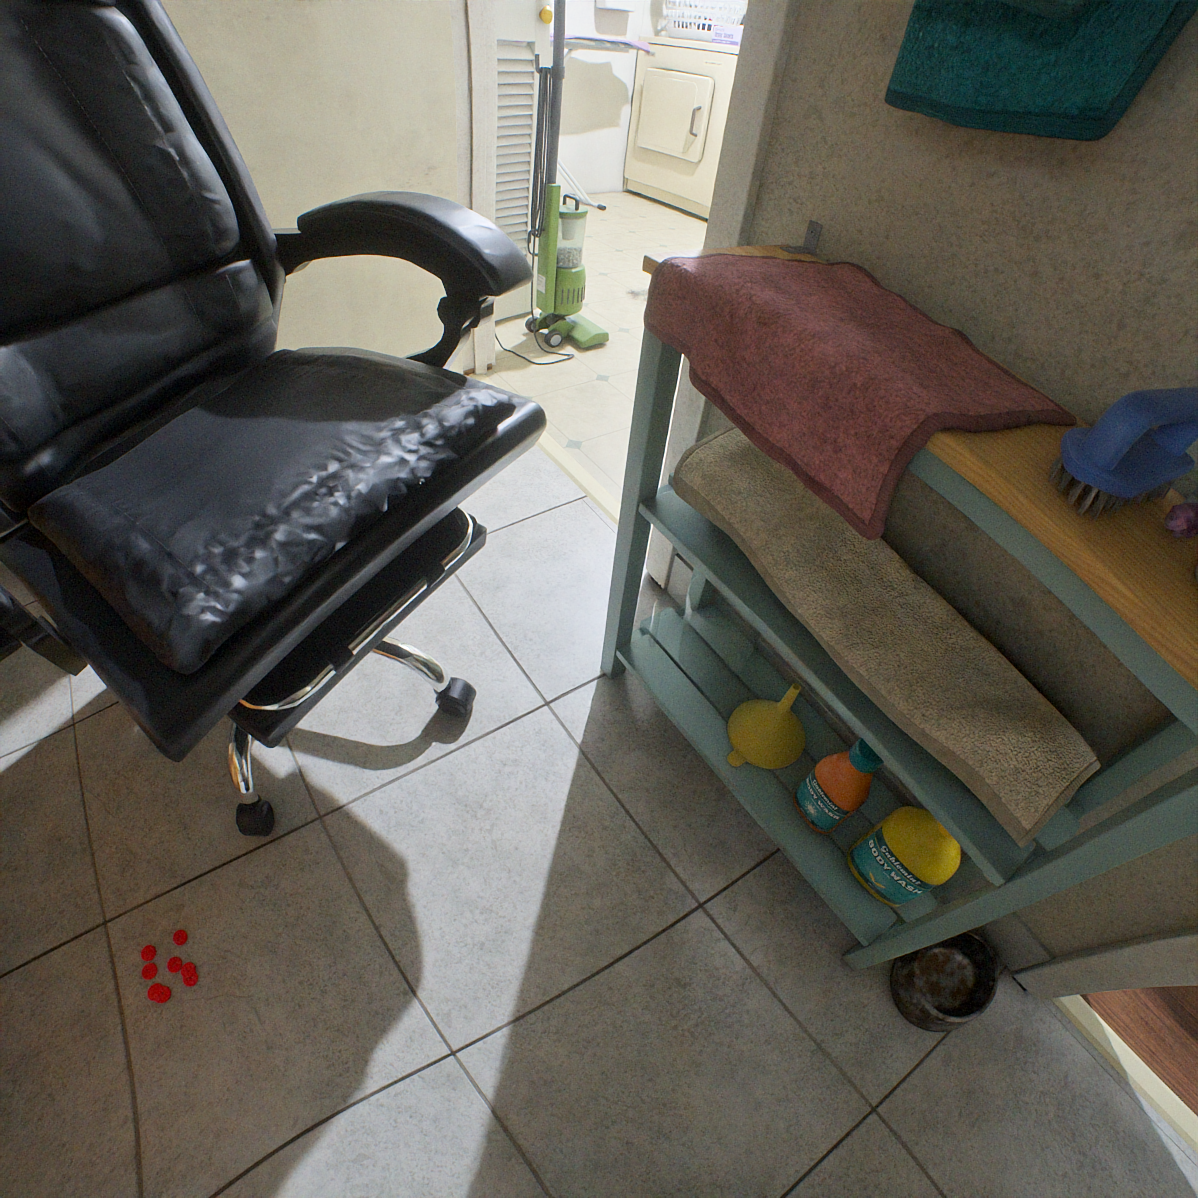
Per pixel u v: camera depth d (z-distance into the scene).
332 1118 0.584
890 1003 0.736
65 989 0.622
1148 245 0.339
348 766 0.893
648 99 2.479
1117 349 0.386
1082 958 0.627
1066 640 0.543
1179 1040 0.703
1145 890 0.539
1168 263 0.335
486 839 0.851
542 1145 0.597
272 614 0.468
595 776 0.928
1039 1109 0.642
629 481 0.721
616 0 2.111
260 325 0.724
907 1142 0.616
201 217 0.580
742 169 0.577
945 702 0.504
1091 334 0.397
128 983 0.636
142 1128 0.552
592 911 0.802
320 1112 0.585
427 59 0.864
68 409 0.550
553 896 0.810
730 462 0.645
